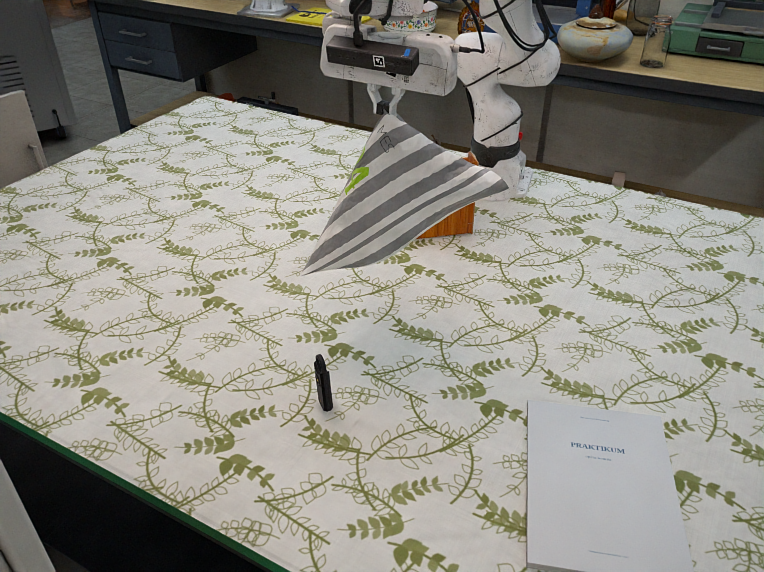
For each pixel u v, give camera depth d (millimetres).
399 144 1004
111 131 4061
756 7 2388
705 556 904
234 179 1813
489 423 1096
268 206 1690
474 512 960
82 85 4720
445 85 936
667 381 1174
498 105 1594
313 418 1107
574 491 973
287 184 1787
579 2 2502
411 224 1060
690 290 1391
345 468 1024
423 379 1181
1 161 2023
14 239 1568
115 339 1274
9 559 244
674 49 2349
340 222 1073
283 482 1004
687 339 1265
